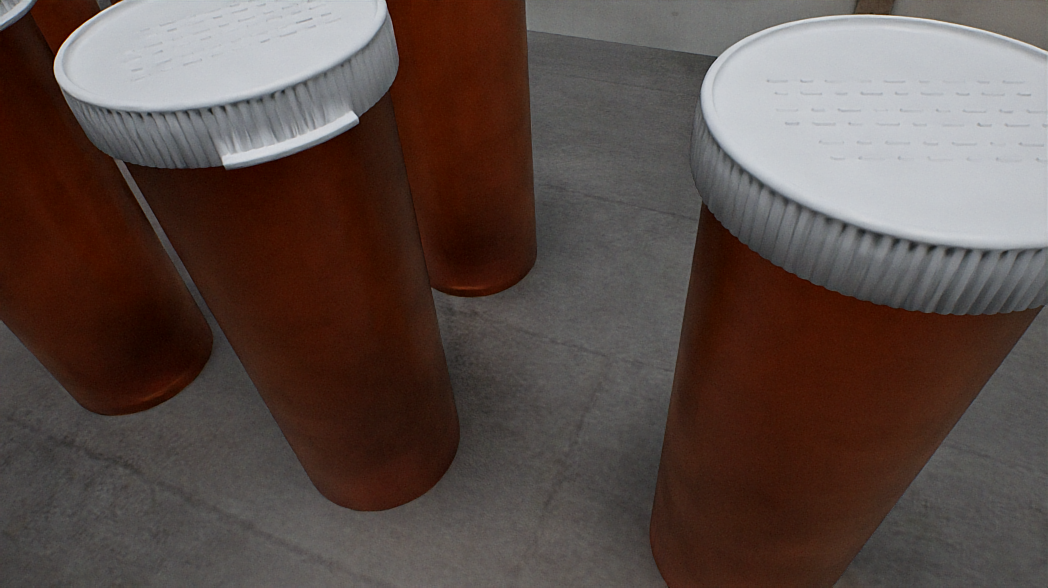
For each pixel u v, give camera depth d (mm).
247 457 147
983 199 53
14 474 146
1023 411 146
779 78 67
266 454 147
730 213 61
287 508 138
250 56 77
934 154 58
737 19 904
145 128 70
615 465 141
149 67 76
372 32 77
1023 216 52
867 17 74
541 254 188
